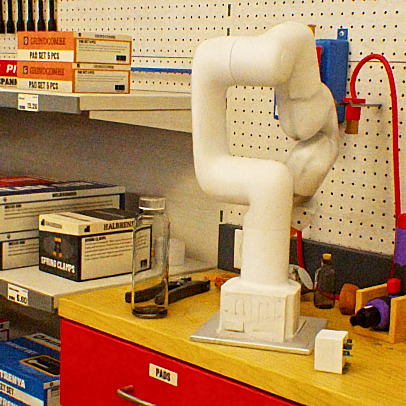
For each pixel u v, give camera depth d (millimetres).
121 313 1654
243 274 1534
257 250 1508
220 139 1558
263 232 1501
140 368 1596
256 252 1510
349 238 1820
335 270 1814
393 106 1652
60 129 2487
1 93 1942
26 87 1944
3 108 2679
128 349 1616
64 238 1895
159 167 2210
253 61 1448
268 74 1445
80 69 1836
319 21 1832
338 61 1763
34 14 2530
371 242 1783
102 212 2017
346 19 1785
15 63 2082
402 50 1701
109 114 1820
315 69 1541
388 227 1752
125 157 2299
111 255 1927
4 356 2029
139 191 2270
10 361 1997
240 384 1428
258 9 1945
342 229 1831
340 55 1765
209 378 1473
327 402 1300
